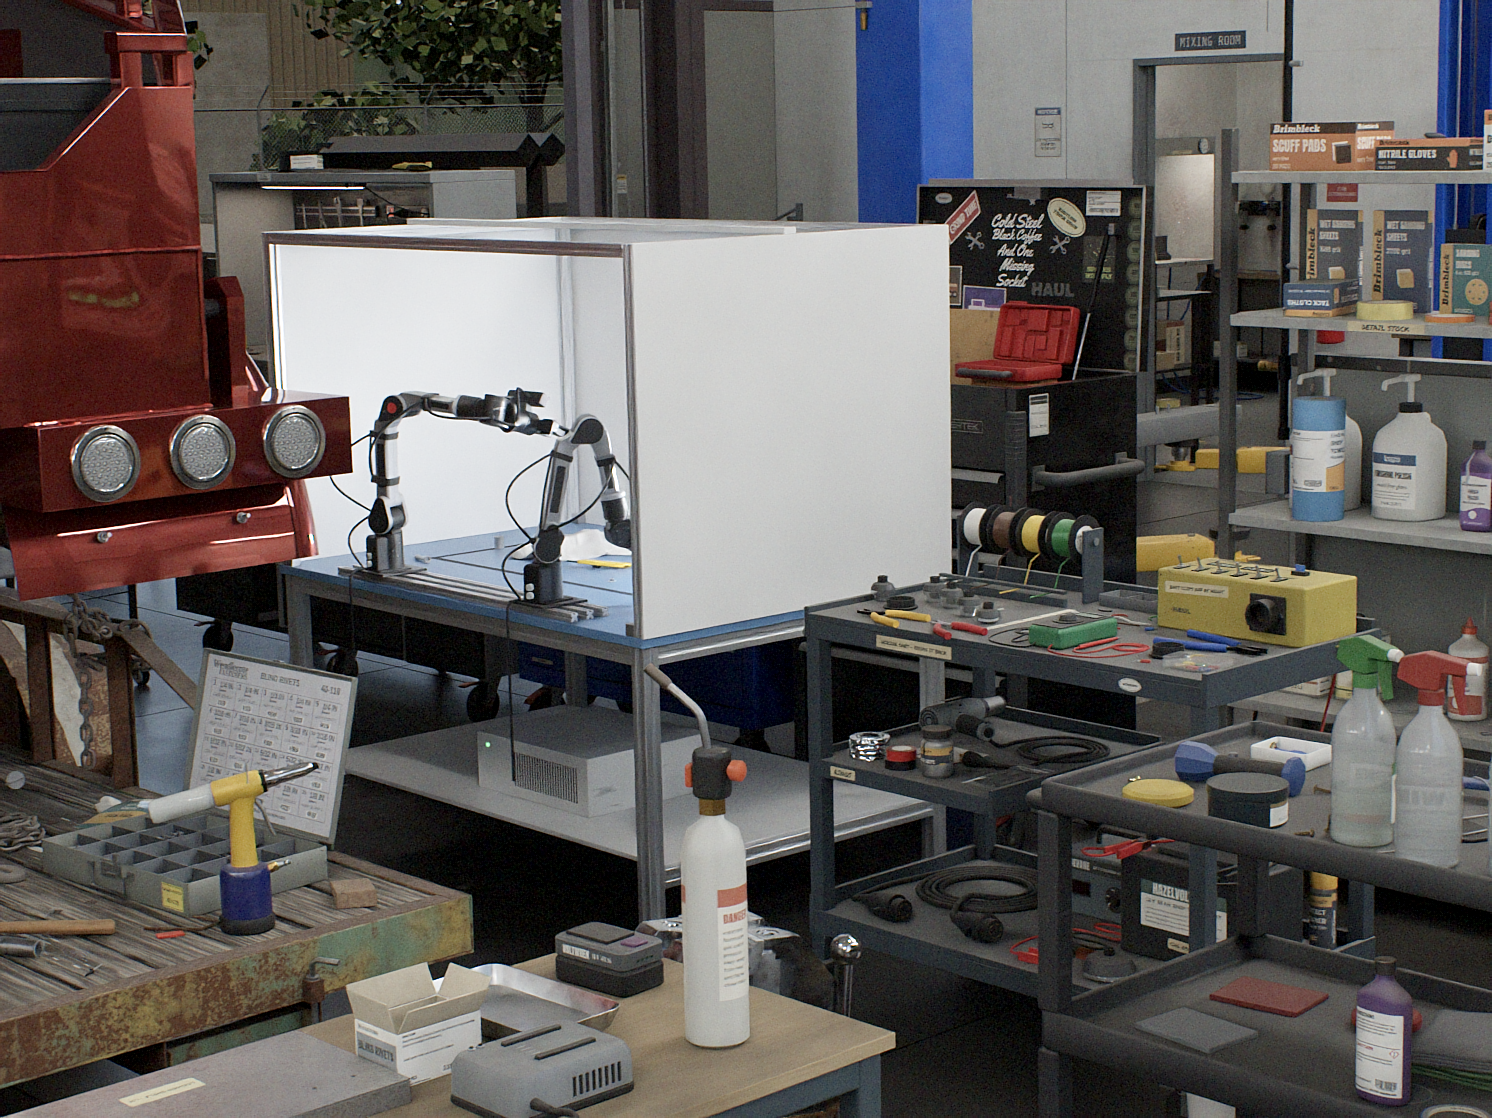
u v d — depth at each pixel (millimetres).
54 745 5672
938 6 7339
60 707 5801
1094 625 4901
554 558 5899
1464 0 9635
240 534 5042
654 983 3186
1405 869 3432
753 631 5842
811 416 5867
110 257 4708
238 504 5051
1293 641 4822
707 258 5611
